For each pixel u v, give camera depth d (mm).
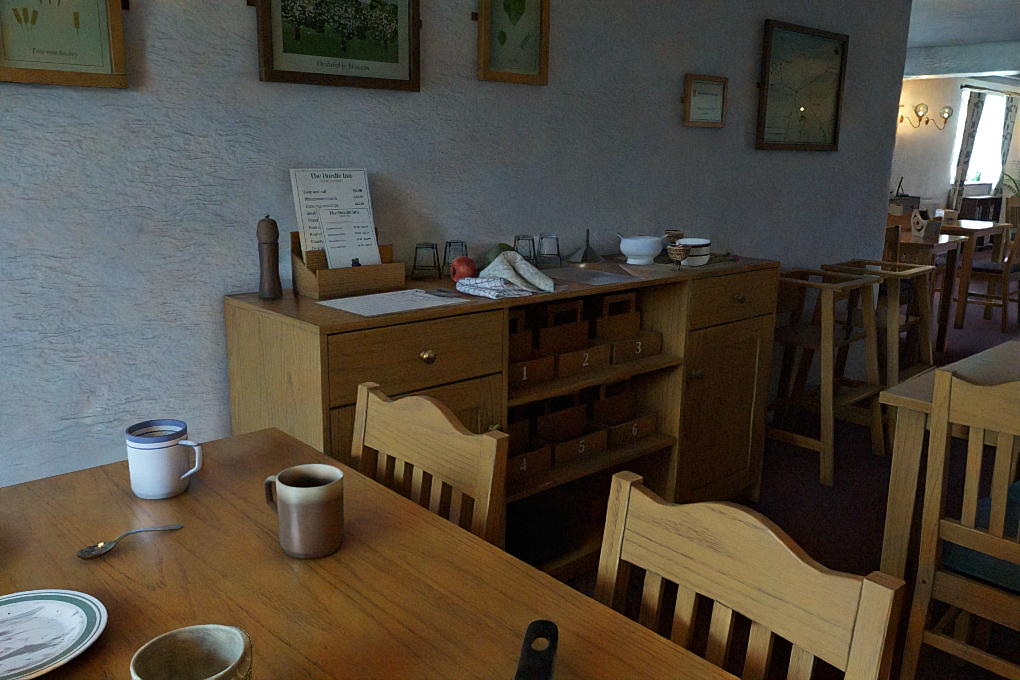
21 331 1751
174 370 1986
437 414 1265
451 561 1028
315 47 2064
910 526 1823
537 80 2548
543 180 2674
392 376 1837
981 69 7340
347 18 2108
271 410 1911
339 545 1048
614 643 863
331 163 2162
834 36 3652
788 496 3089
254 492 1222
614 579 1039
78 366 1839
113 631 869
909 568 1864
